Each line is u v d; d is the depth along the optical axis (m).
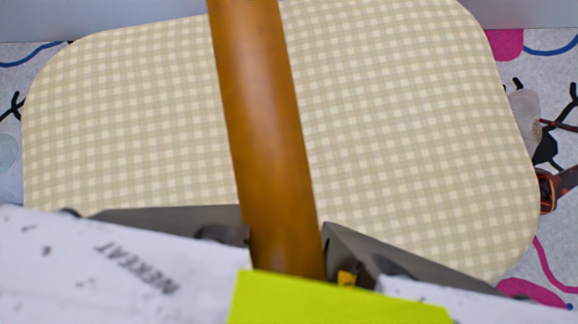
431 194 0.222
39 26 0.470
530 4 0.415
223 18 0.117
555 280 0.380
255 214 0.111
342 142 0.232
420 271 0.099
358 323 0.052
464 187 0.223
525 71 0.438
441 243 0.217
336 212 0.221
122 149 0.232
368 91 0.239
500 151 0.230
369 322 0.052
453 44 0.247
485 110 0.236
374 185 0.224
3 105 0.478
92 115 0.238
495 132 0.233
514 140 0.235
